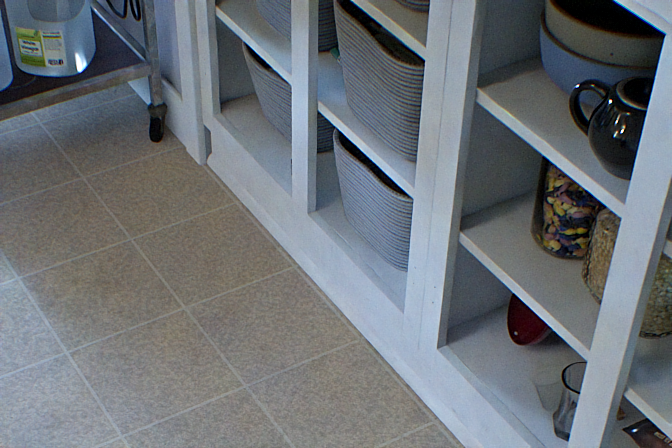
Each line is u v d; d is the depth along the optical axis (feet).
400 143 5.991
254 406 6.539
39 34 7.552
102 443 6.352
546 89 5.150
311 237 7.027
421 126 5.526
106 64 7.893
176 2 7.366
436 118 5.391
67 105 8.548
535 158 5.792
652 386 5.003
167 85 8.088
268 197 7.491
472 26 4.906
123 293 7.170
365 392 6.615
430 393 6.527
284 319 7.018
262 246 7.476
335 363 6.769
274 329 6.959
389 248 6.485
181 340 6.894
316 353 6.824
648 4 3.926
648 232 4.429
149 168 8.033
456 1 4.935
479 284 6.200
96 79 7.731
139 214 7.692
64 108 8.522
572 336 5.217
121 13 8.446
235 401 6.565
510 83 5.181
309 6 6.040
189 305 7.099
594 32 4.677
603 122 4.582
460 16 4.949
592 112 4.673
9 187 7.884
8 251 7.435
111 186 7.895
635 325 4.734
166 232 7.568
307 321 7.007
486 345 6.215
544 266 5.529
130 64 7.894
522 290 5.424
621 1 4.111
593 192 4.730
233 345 6.867
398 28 5.517
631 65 4.733
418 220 5.868
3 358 6.788
